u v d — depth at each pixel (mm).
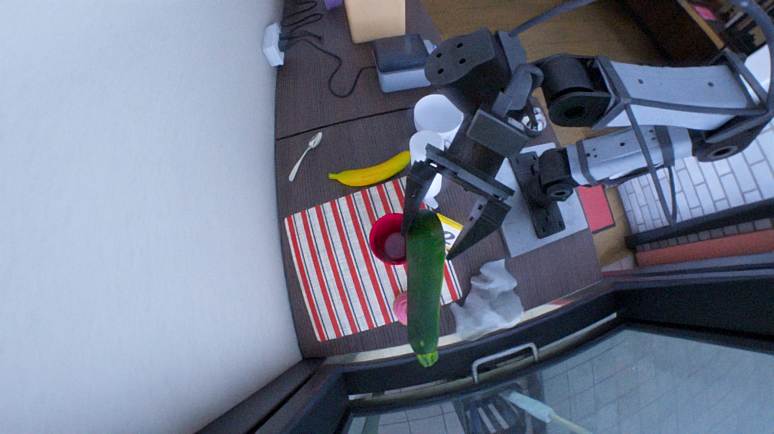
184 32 247
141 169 188
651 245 1196
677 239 989
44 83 89
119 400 111
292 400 259
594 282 481
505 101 173
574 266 492
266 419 216
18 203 76
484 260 506
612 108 178
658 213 1113
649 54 1791
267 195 515
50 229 95
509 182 523
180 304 214
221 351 257
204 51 301
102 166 141
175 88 241
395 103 597
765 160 497
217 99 345
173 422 148
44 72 88
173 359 179
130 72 167
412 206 288
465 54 190
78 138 118
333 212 538
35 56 81
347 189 551
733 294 176
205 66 306
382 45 524
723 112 119
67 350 89
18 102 75
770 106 98
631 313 370
